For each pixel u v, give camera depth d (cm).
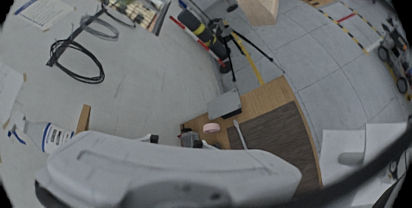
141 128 52.2
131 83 56.8
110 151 6.8
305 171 25.4
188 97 92.4
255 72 132.8
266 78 121.4
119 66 53.6
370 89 35.3
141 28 78.7
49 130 12.7
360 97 44.8
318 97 78.5
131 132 47.3
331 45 72.1
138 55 67.4
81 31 35.9
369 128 14.9
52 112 20.8
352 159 29.2
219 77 167.5
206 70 143.9
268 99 42.5
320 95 77.4
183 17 114.6
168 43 101.7
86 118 16.9
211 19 244.5
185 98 88.9
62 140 15.1
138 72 63.1
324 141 64.4
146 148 8.9
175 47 108.7
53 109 21.4
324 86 75.7
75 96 30.8
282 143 34.1
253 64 137.7
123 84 52.6
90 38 41.0
